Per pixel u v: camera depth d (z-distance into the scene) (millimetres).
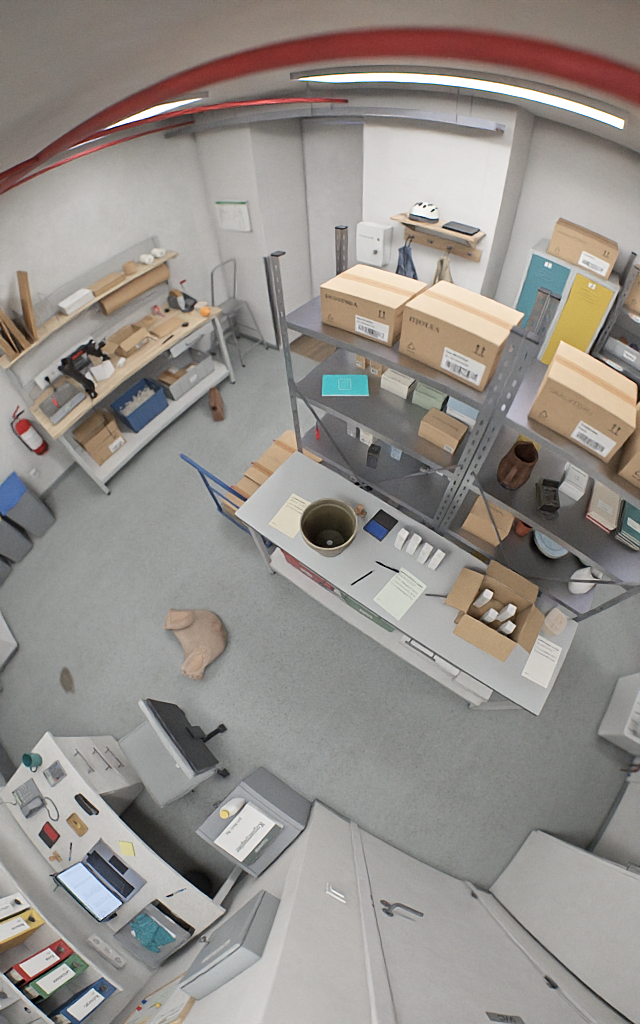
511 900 1157
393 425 1502
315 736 2051
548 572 1537
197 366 3247
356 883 960
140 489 3032
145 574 2633
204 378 3430
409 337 1094
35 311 1849
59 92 274
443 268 1992
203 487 3009
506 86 491
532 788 1746
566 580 1336
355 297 1099
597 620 2281
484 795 1771
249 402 3492
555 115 863
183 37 224
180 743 1328
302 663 2293
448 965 509
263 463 2636
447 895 1149
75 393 2344
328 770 1937
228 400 3524
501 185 1382
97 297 2207
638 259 1454
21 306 1921
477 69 451
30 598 2530
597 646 2183
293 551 1716
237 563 2661
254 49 215
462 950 619
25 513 2553
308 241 3157
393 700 2146
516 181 1478
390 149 1538
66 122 569
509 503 1297
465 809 1737
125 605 2510
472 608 1537
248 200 2426
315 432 1994
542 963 517
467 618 1367
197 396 3330
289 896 723
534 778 1780
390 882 1093
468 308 1002
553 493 1261
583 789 1670
